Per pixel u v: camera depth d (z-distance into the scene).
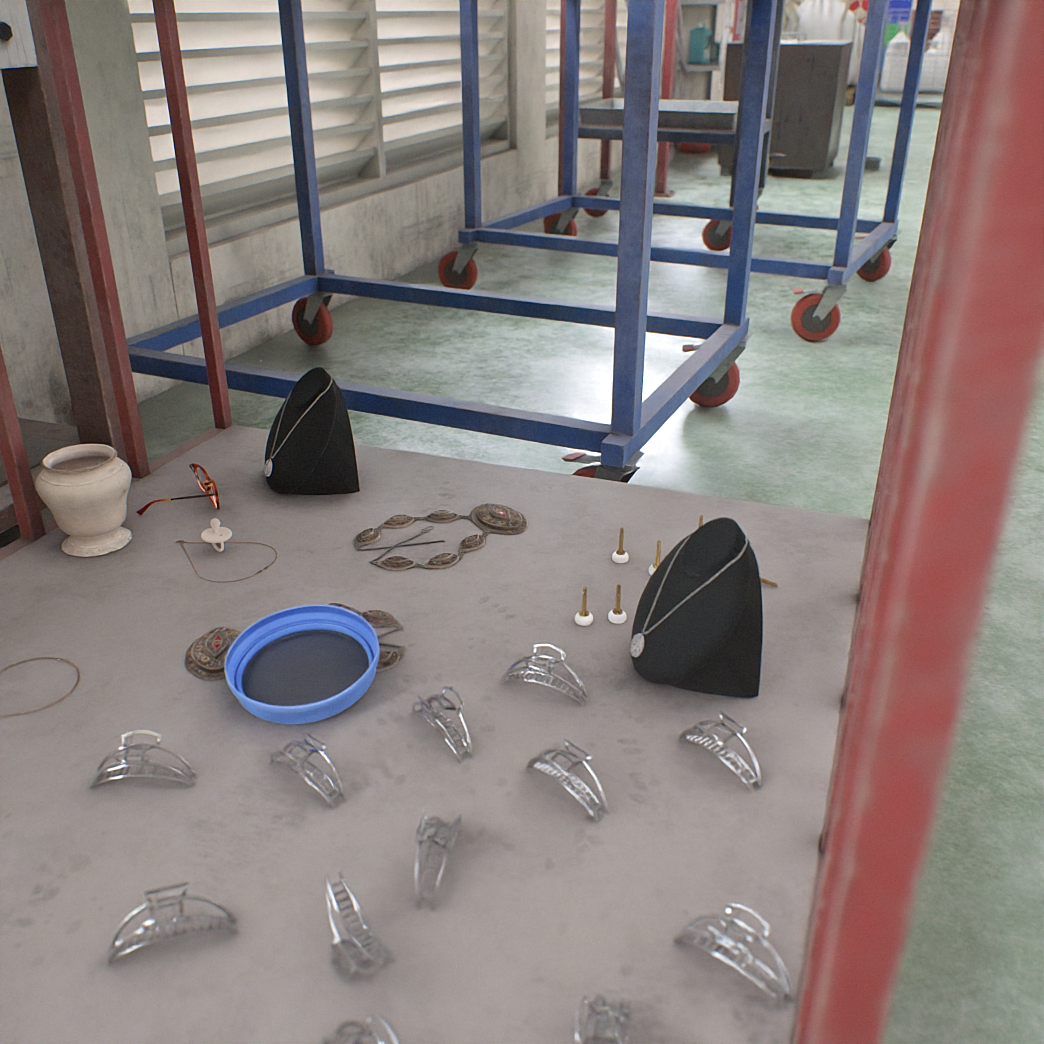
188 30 2.740
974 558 0.299
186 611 1.372
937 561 0.304
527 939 0.889
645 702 1.192
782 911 0.917
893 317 3.438
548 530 1.584
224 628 1.314
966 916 1.175
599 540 1.554
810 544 1.542
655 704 1.189
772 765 1.093
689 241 4.552
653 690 1.213
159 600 1.398
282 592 1.417
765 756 1.106
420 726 1.153
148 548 1.532
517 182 4.921
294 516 1.628
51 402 2.408
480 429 2.004
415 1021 0.818
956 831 1.296
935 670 0.319
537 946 0.883
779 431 2.516
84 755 1.108
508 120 4.786
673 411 2.094
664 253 3.328
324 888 0.941
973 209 0.262
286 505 1.664
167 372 2.295
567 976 0.855
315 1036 0.806
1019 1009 1.066
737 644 1.144
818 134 6.042
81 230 1.731
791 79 5.968
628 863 0.968
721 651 1.139
